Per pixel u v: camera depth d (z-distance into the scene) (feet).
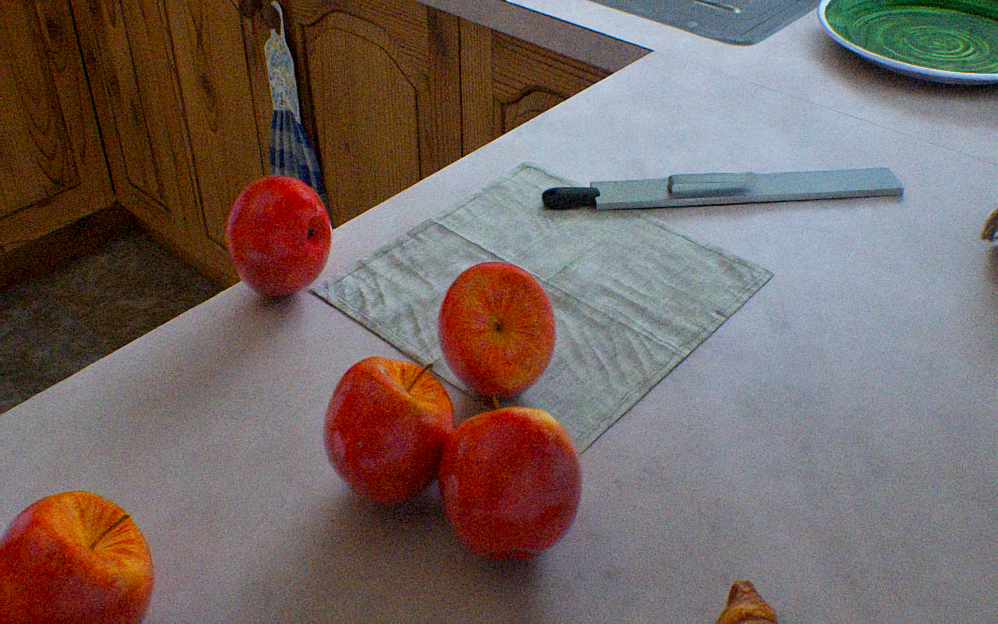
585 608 1.663
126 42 6.688
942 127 3.039
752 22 3.754
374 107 4.977
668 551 1.756
